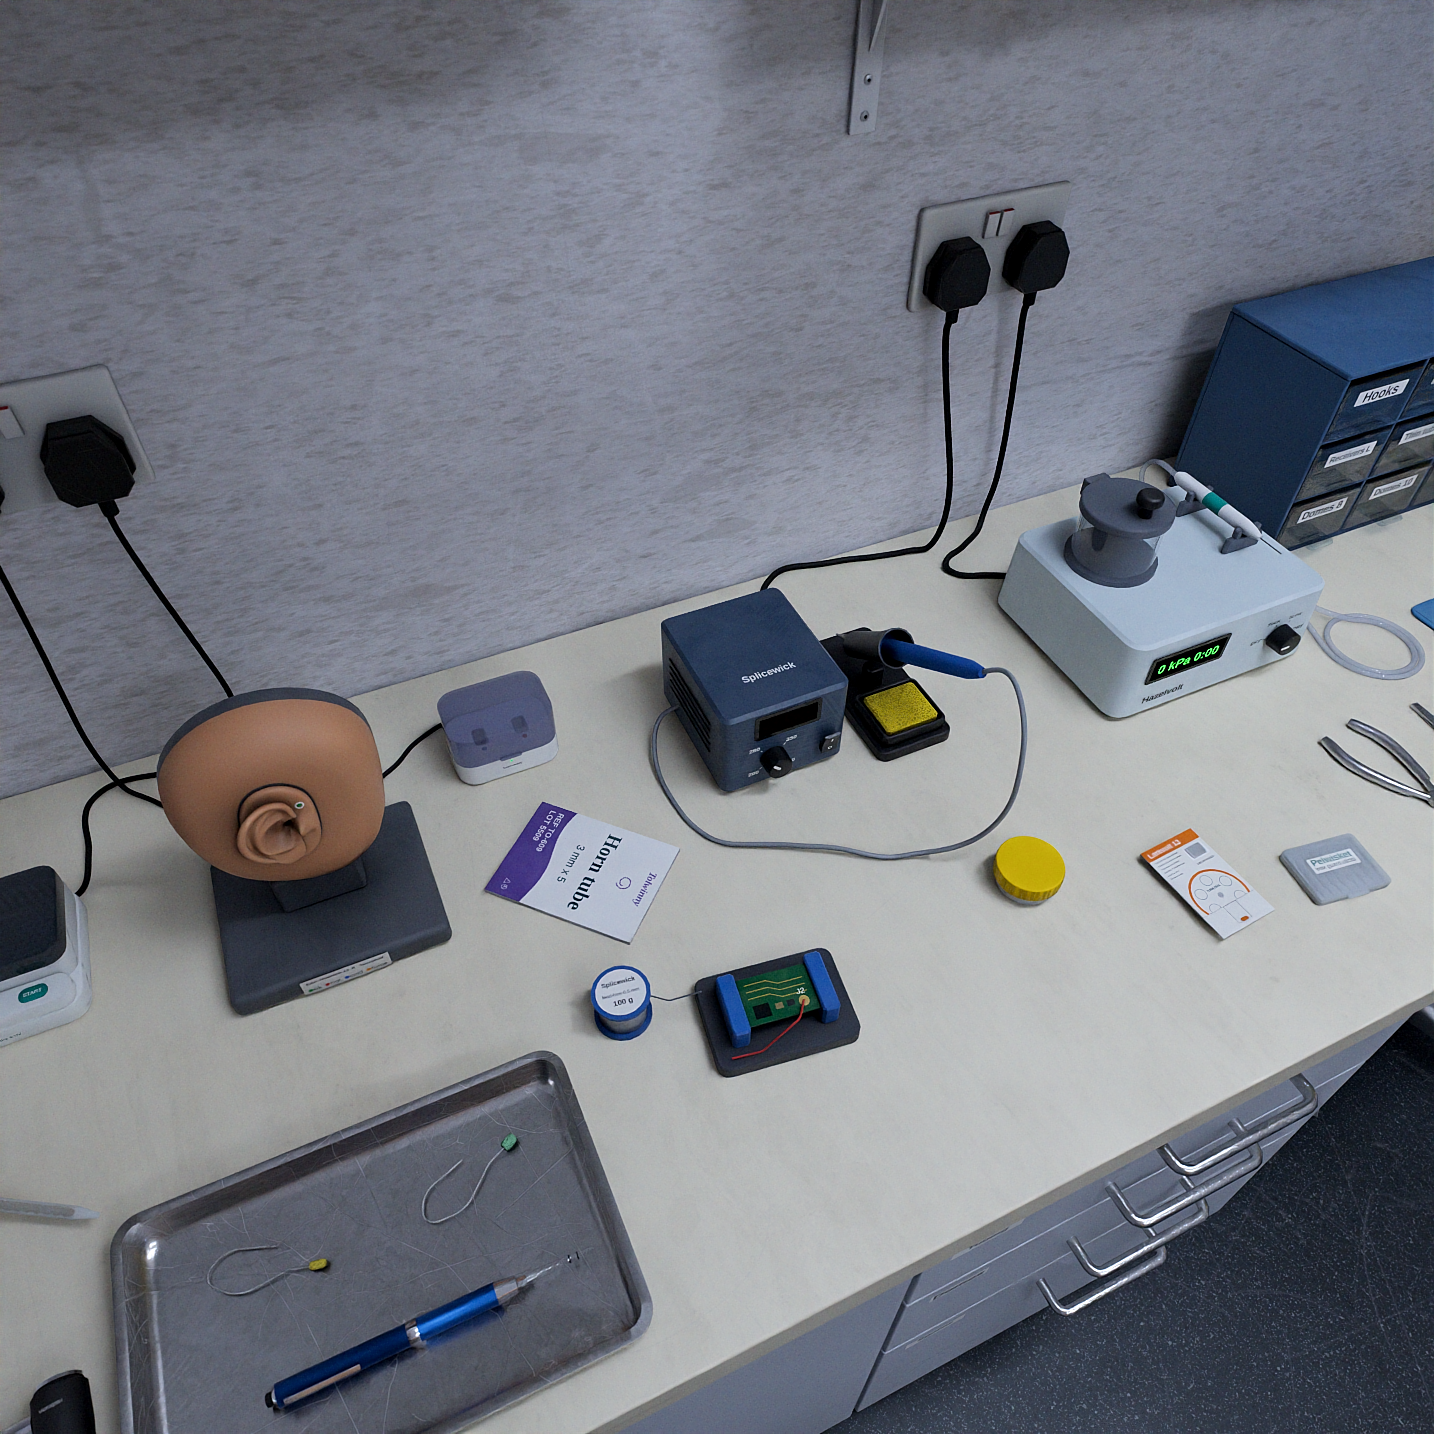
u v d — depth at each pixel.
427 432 0.806
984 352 0.987
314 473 0.790
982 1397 1.230
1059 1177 0.659
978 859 0.823
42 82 0.575
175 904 0.792
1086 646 0.916
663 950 0.767
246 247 0.670
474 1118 0.681
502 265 0.745
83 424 0.679
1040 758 0.894
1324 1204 1.378
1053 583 0.933
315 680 0.917
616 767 0.885
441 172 0.689
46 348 0.661
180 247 0.655
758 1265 0.624
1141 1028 0.727
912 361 0.959
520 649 0.982
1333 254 1.098
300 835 0.687
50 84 0.577
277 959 0.736
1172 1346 1.266
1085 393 1.081
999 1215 0.644
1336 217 1.063
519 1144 0.670
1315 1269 1.324
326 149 0.653
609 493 0.916
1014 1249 0.875
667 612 1.018
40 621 0.778
